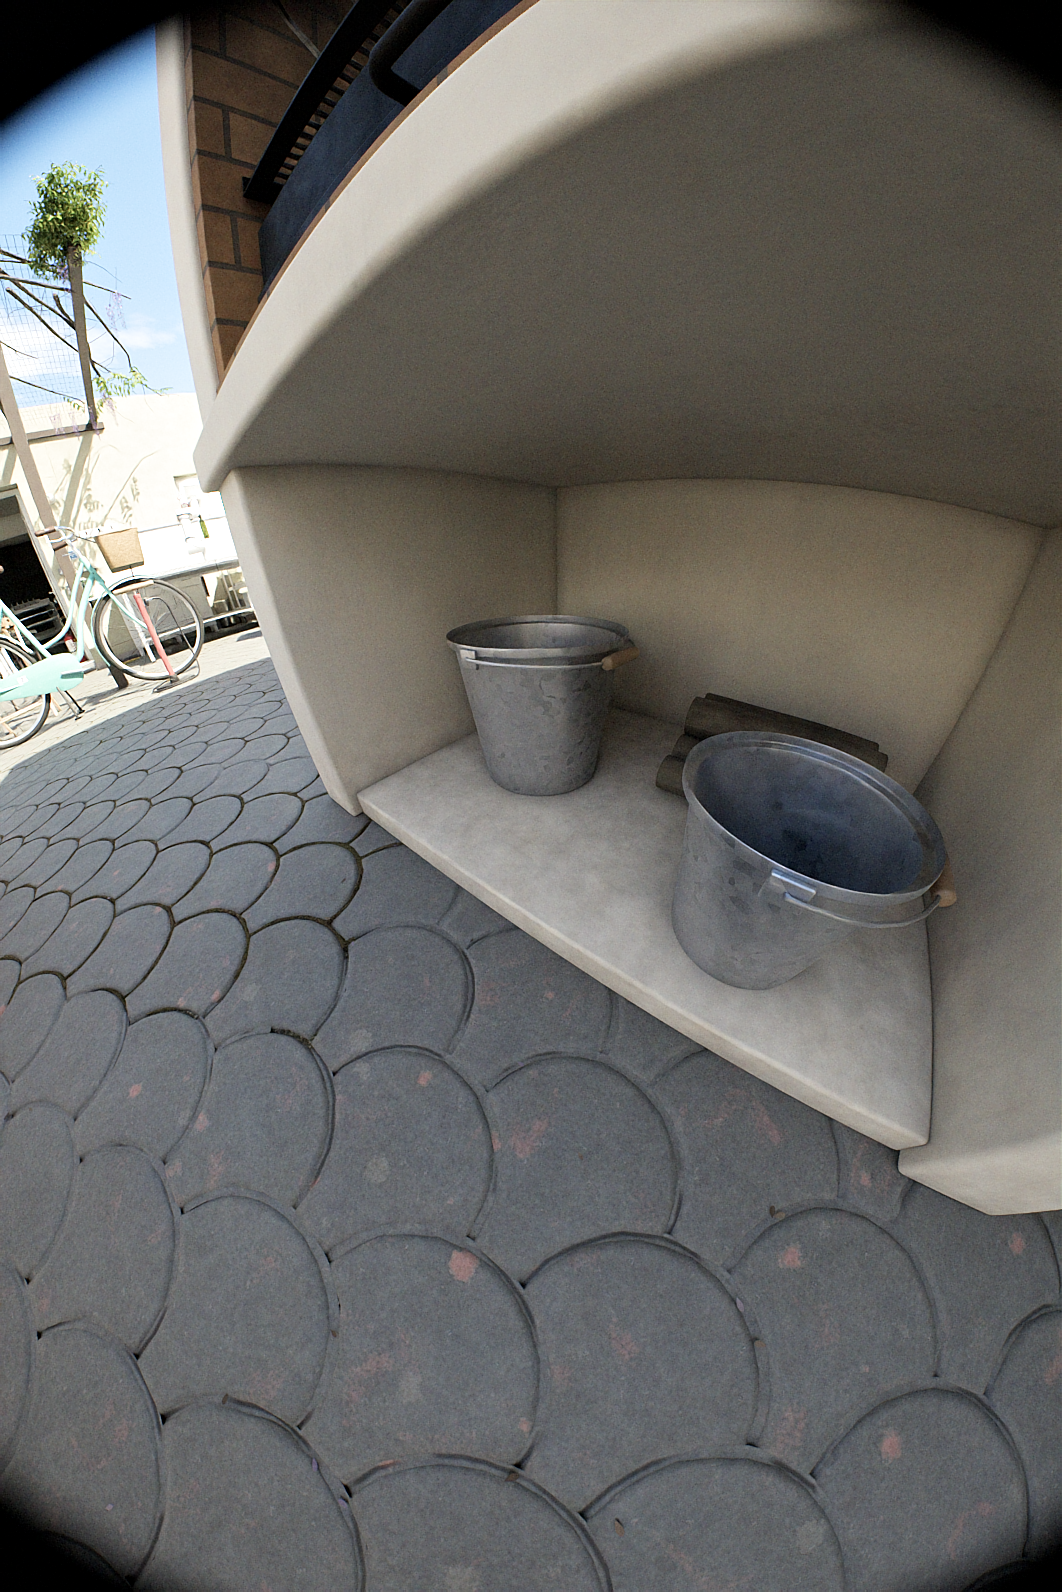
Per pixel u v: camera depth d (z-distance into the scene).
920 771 0.550
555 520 0.728
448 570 0.586
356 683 0.543
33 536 1.989
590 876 0.464
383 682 0.582
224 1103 0.270
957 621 0.407
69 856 0.540
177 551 2.953
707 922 0.310
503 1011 0.374
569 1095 0.307
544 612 0.834
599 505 0.660
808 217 0.051
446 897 0.499
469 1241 0.212
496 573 0.672
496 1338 0.157
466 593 0.638
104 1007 0.319
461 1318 0.167
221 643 2.796
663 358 0.175
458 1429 0.106
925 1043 0.267
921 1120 0.216
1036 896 0.214
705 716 0.592
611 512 0.656
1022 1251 0.131
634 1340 0.155
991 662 0.391
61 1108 0.216
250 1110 0.270
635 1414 0.115
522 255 0.088
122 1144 0.214
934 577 0.399
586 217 0.067
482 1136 0.278
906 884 0.223
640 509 0.620
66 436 1.729
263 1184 0.222
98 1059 0.269
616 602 0.765
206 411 0.257
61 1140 0.192
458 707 0.743
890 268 0.060
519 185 0.053
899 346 0.104
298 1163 0.242
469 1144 0.272
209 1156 0.229
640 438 0.352
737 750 0.356
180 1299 0.133
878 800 0.294
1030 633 0.299
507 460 0.456
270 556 0.365
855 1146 0.244
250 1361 0.115
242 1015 0.347
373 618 0.519
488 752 0.585
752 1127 0.273
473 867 0.478
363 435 0.291
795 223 0.055
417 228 0.068
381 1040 0.343
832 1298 0.156
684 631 0.711
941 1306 0.126
